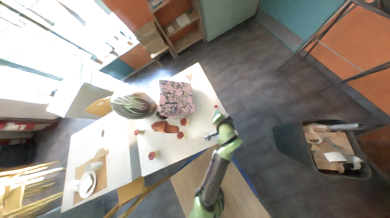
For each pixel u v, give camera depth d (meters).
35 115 2.109
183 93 0.638
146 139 0.734
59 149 2.123
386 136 0.786
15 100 1.694
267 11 1.390
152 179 1.362
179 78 0.817
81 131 0.972
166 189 1.272
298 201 0.916
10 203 1.402
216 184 0.233
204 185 0.256
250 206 0.586
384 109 0.872
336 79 1.073
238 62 1.520
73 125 2.234
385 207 0.776
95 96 1.162
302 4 1.016
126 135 0.798
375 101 0.898
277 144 1.038
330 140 0.634
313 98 1.116
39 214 1.664
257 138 1.155
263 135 1.147
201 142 0.614
